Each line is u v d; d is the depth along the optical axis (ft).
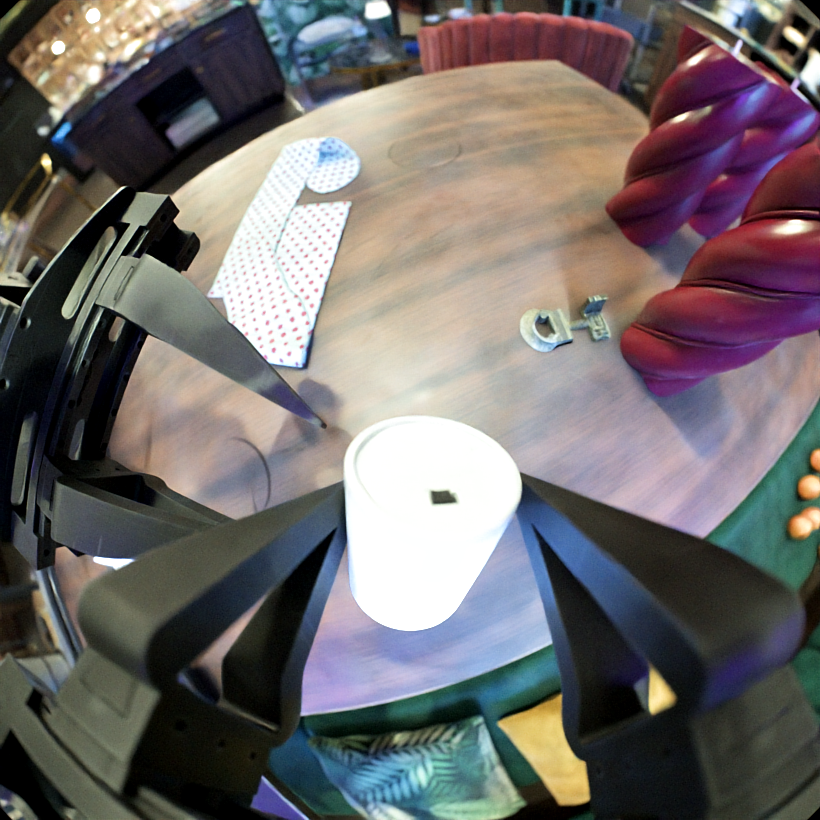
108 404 0.298
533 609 0.620
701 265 0.375
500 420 0.710
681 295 0.444
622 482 0.645
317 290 0.821
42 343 0.201
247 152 1.061
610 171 0.805
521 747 1.074
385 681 0.625
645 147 0.475
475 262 0.790
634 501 0.632
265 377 0.275
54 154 4.974
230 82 3.869
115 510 0.206
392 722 1.376
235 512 0.751
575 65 1.598
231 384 0.819
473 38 1.636
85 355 0.232
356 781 1.029
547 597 0.204
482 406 0.721
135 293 0.212
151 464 0.817
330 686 0.635
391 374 0.762
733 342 0.361
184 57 2.692
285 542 0.187
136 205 0.245
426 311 0.780
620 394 0.681
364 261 0.832
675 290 0.472
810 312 0.197
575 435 0.681
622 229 0.748
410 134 0.933
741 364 0.393
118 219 0.240
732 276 0.307
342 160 0.929
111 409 0.300
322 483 0.736
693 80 0.227
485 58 1.828
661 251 0.730
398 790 0.975
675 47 1.844
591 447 0.671
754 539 1.242
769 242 0.204
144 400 0.865
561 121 0.879
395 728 1.364
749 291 0.286
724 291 0.337
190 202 1.046
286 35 3.314
